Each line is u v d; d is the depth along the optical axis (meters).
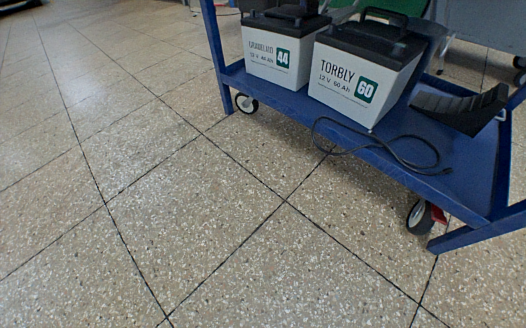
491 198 0.329
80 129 0.782
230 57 1.101
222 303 0.390
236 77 0.632
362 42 0.375
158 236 0.485
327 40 0.401
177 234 0.488
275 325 0.361
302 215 0.508
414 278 0.393
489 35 0.780
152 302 0.391
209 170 0.609
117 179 0.603
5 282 0.410
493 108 0.366
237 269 0.433
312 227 0.486
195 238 0.481
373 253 0.435
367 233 0.466
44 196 0.572
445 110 0.456
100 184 0.593
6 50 1.797
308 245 0.459
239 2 1.329
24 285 0.407
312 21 0.467
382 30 0.386
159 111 0.815
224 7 1.944
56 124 0.820
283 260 0.441
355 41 0.379
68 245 0.470
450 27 0.867
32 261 0.443
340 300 0.381
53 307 0.379
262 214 0.515
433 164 0.382
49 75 1.202
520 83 0.824
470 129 0.421
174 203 0.544
